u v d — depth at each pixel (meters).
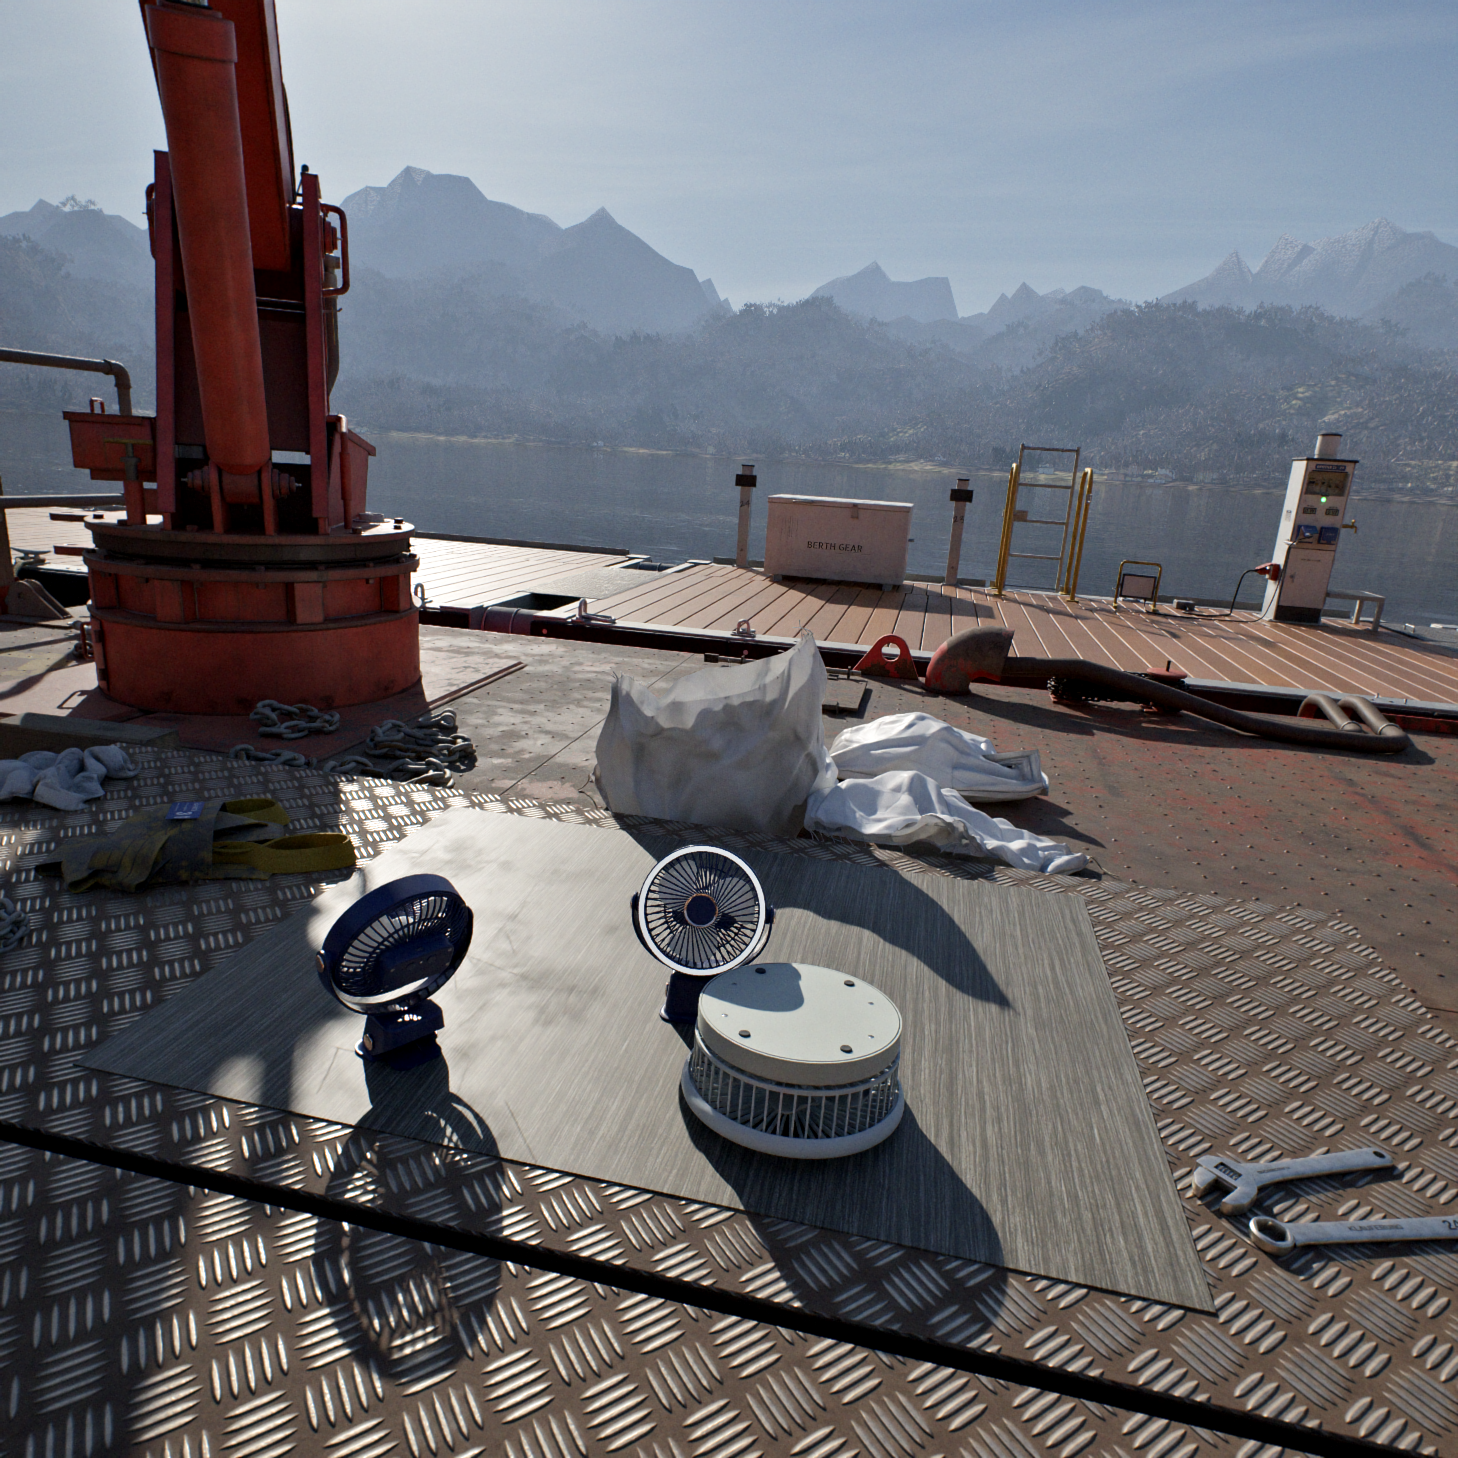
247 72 2.312
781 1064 0.909
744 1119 0.966
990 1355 0.751
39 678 2.895
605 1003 1.185
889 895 1.535
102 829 1.596
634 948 1.320
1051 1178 0.937
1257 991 1.317
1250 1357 0.760
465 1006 1.160
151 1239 0.804
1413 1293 0.832
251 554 2.574
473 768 2.403
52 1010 1.104
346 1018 1.121
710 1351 0.736
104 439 2.469
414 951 1.006
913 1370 0.731
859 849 1.716
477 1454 0.650
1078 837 2.203
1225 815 2.416
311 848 1.500
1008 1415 0.701
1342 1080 1.129
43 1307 0.737
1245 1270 0.845
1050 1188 0.924
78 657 3.252
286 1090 0.992
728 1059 0.938
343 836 1.539
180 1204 0.842
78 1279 0.762
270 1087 0.995
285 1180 0.876
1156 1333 0.776
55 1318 0.728
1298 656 4.854
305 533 2.683
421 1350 0.722
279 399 2.711
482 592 5.216
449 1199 0.867
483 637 4.017
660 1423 0.679
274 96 2.383
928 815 1.718
